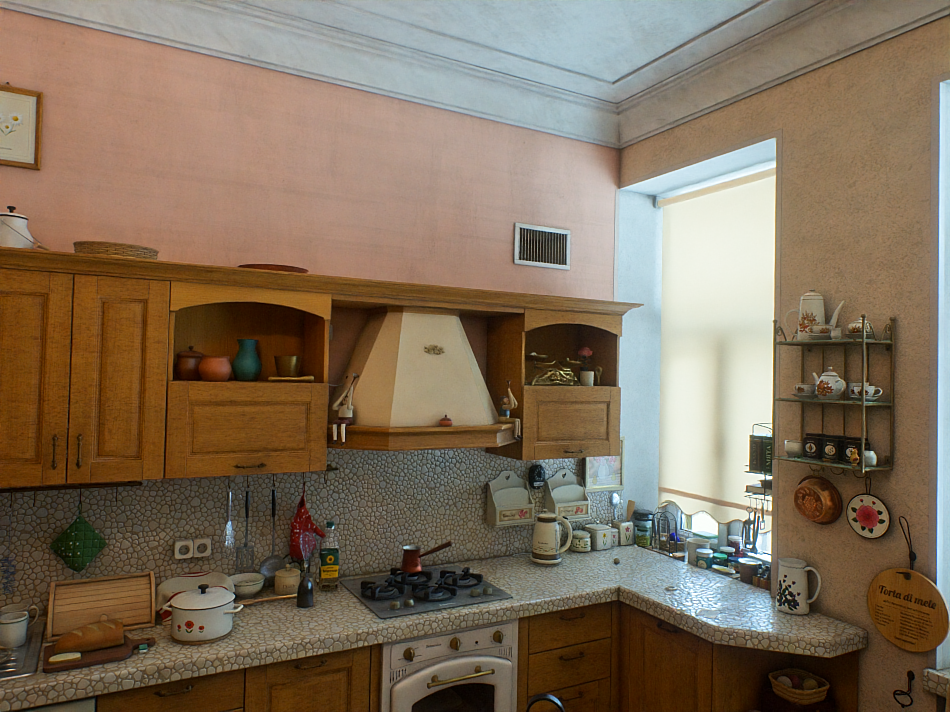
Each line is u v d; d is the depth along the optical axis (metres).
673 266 3.940
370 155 3.185
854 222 2.679
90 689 2.060
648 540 3.774
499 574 3.182
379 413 2.788
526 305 3.164
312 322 2.897
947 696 2.216
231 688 2.293
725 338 3.598
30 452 2.238
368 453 3.154
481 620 2.713
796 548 2.854
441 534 3.330
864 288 2.636
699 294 3.763
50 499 2.549
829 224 2.771
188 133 2.804
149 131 2.734
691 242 3.826
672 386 3.918
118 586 2.471
